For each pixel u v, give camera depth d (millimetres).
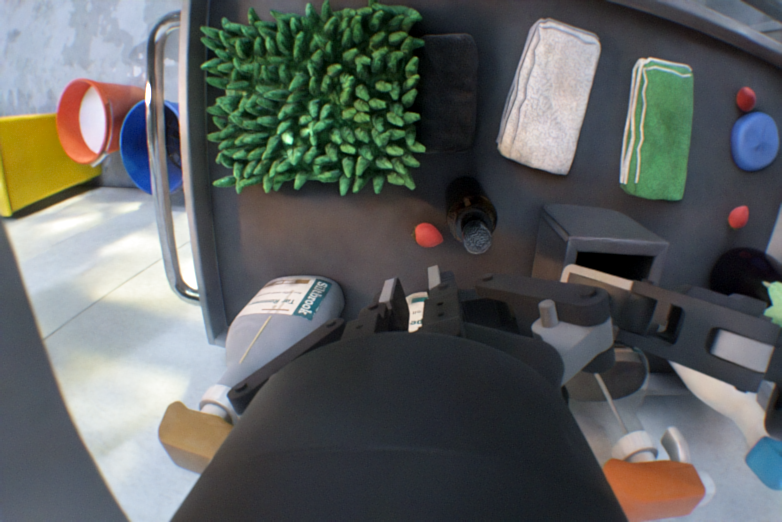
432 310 116
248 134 314
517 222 352
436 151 319
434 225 364
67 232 824
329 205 369
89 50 1098
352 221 373
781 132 264
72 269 635
